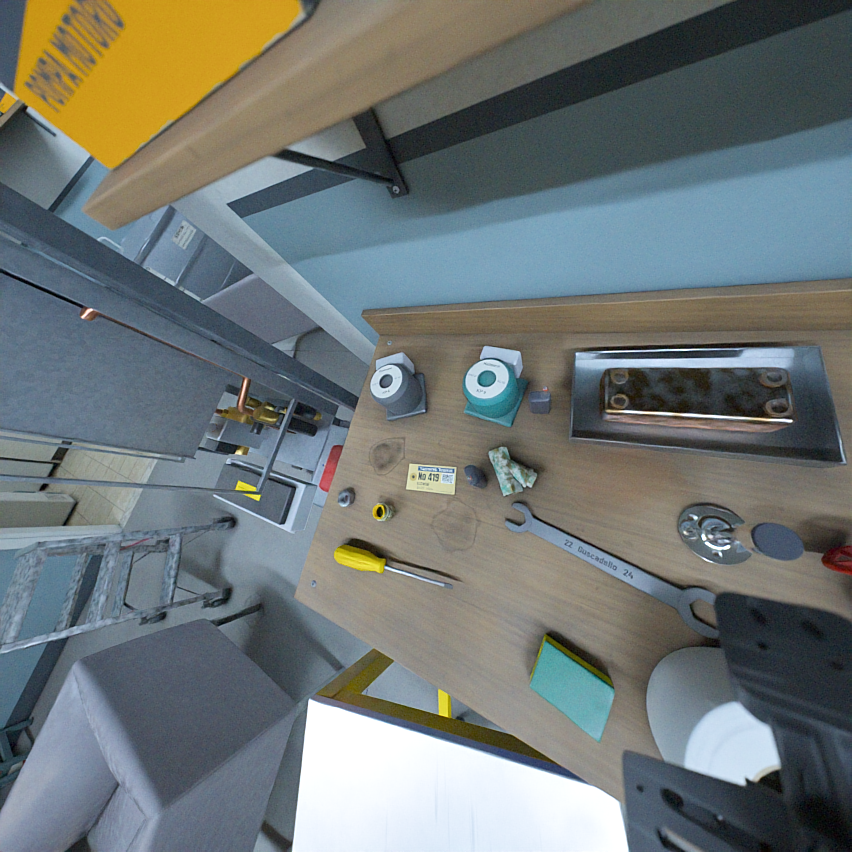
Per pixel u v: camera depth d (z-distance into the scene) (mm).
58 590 2100
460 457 499
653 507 370
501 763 365
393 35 82
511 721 355
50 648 2097
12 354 382
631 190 282
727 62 195
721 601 144
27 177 1790
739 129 224
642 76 211
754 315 365
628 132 242
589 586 369
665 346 429
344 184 352
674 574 341
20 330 385
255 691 1022
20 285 381
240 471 856
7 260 325
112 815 965
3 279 369
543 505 422
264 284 1429
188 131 133
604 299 411
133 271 384
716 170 252
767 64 192
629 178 273
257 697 1001
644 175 268
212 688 985
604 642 345
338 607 495
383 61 88
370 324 644
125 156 182
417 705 1127
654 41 194
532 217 334
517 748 383
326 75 94
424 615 436
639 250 340
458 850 354
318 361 2102
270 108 108
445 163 301
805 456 328
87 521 2666
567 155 268
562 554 392
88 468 3038
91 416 452
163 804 679
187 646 1130
